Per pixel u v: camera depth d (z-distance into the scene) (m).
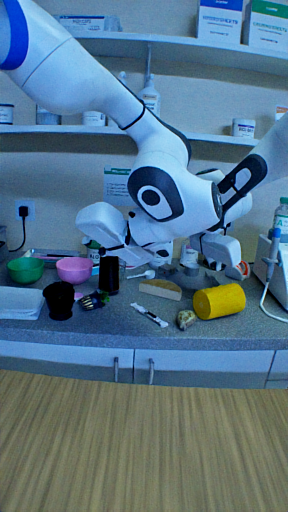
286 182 1.235
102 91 0.450
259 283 1.110
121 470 0.462
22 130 0.939
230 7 0.901
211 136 0.967
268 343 0.778
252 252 1.332
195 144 1.178
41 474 0.439
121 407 0.596
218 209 0.533
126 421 0.563
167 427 0.555
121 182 1.215
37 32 0.356
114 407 0.595
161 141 0.539
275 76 1.094
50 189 1.216
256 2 0.885
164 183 0.491
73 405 0.590
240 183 0.664
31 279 0.951
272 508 0.404
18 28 0.337
